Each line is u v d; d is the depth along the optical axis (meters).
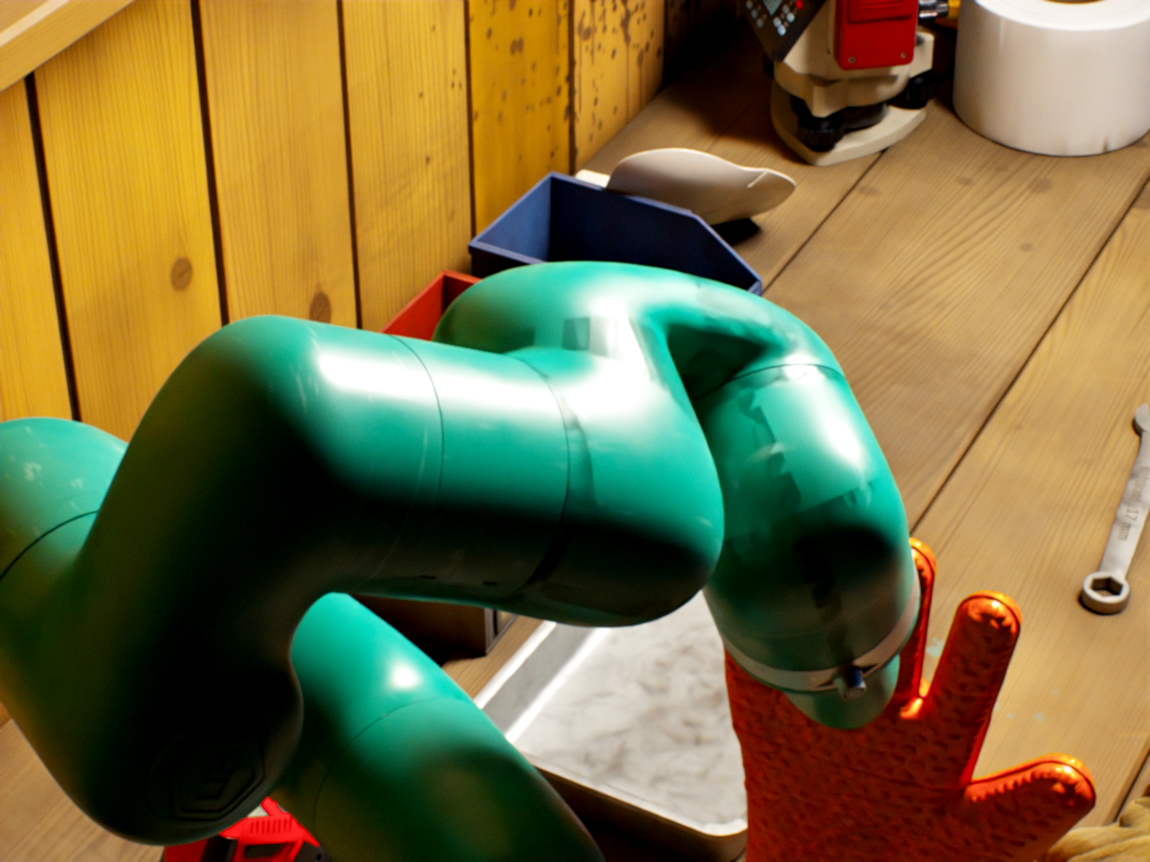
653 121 1.922
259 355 0.728
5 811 1.335
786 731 1.133
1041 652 1.429
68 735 0.744
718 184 1.686
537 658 1.390
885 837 1.140
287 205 1.527
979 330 1.691
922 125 1.914
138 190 1.382
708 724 1.380
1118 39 1.824
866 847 1.146
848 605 0.881
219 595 0.727
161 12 1.355
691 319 0.872
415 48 1.616
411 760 0.931
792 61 1.818
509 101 1.756
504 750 0.944
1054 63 1.832
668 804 1.331
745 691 1.133
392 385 0.744
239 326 0.743
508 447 0.766
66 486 0.800
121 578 0.733
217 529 0.720
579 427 0.790
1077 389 1.635
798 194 1.834
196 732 0.740
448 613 1.427
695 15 2.004
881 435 1.598
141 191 1.385
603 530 0.792
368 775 0.935
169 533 0.724
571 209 1.718
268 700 0.755
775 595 0.868
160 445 0.731
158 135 1.385
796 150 1.880
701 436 0.833
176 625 0.728
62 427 0.836
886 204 1.822
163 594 0.727
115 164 1.356
